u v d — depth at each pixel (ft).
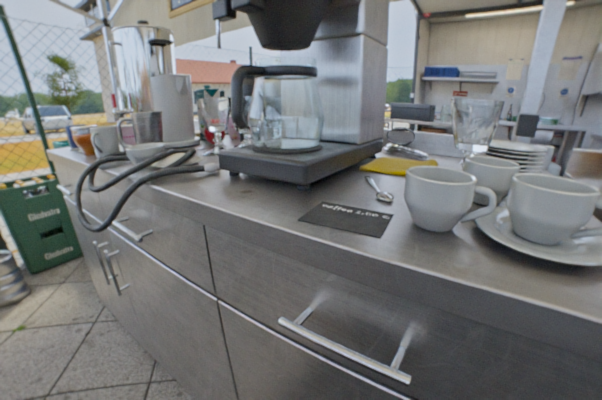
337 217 1.157
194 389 2.658
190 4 4.286
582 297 0.633
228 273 1.471
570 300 0.625
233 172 1.794
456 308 0.765
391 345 0.994
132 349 3.758
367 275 0.916
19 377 3.223
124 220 2.094
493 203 0.919
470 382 0.845
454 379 0.878
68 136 3.227
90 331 4.013
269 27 1.394
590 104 10.668
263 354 1.547
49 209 5.407
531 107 2.401
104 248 2.920
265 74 1.487
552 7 2.100
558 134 11.886
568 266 0.767
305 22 1.395
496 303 0.692
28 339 3.792
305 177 1.420
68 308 4.470
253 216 1.179
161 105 2.802
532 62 2.291
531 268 0.768
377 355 1.049
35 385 3.129
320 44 1.820
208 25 4.739
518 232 0.914
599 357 0.582
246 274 1.376
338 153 1.670
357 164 2.103
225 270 1.479
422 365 0.939
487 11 10.200
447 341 0.854
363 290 0.993
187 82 2.844
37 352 3.582
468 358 0.826
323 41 1.801
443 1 10.108
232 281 1.474
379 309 0.977
